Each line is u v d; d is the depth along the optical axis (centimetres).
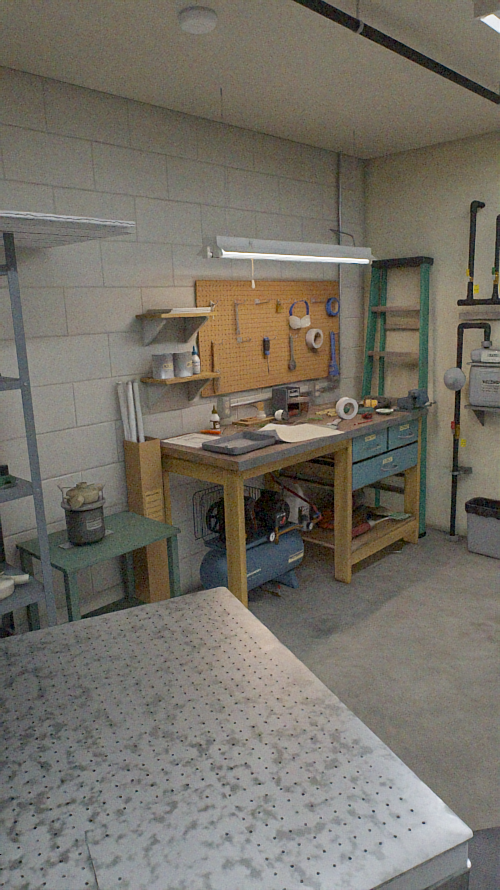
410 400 364.7
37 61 230.5
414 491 387.0
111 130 269.7
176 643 137.3
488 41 226.7
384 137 353.5
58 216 188.8
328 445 311.4
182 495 327.1
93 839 85.4
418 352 388.1
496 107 305.3
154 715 113.1
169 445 296.7
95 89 261.5
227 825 87.0
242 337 341.4
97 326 277.1
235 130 321.4
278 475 366.7
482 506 383.9
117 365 287.4
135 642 138.3
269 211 347.3
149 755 103.0
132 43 217.9
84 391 276.5
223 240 271.3
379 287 415.7
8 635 251.6
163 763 101.1
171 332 307.9
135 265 287.5
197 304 315.0
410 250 395.4
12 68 236.1
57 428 269.2
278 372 367.0
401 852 83.2
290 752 102.6
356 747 103.2
